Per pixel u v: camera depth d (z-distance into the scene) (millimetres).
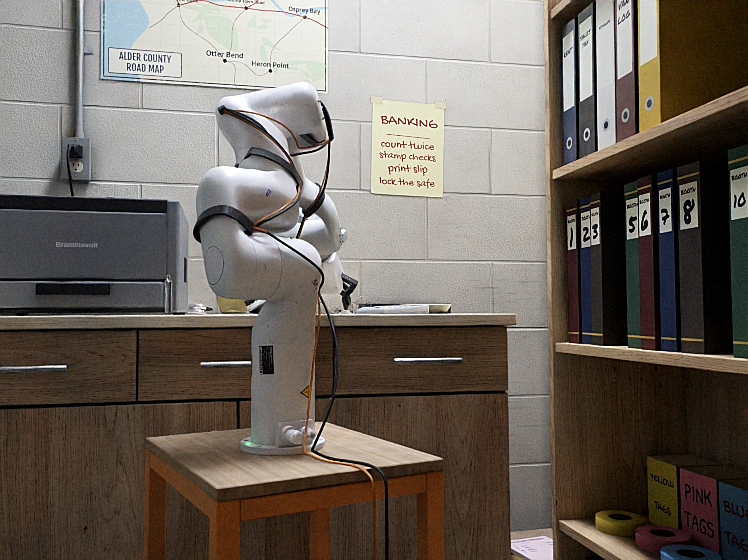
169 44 1962
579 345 1361
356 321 1508
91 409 1404
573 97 1421
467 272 2113
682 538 1256
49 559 1375
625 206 1252
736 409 1370
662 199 1141
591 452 1466
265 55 2017
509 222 2149
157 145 1944
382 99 2082
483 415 1573
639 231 1197
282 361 1013
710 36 1165
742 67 1174
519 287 2145
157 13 1960
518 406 2125
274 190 1049
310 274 1040
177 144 1955
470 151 2134
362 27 2083
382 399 1527
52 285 1436
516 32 2185
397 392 1535
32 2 1896
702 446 1465
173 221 1518
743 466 1352
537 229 2167
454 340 1568
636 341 1217
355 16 2080
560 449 1452
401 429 1532
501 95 2164
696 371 1484
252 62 2008
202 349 1453
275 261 1003
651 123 1162
